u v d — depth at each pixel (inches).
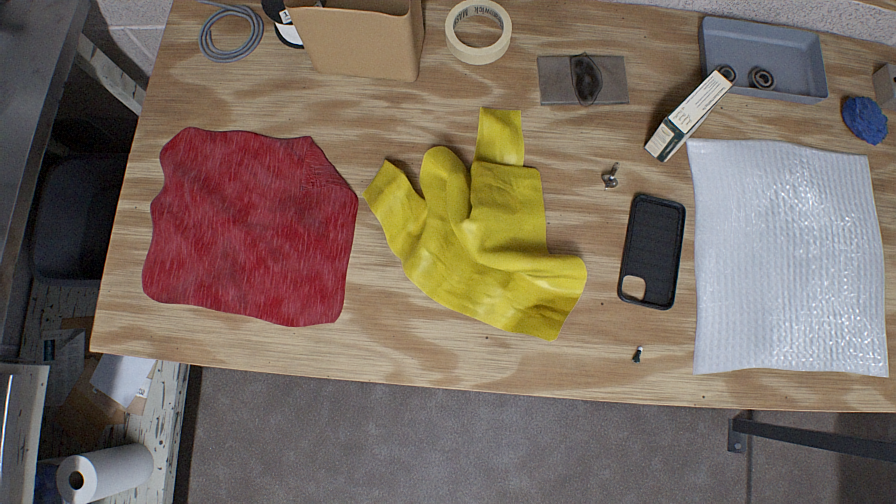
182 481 57.09
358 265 26.36
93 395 49.37
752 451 57.45
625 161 27.51
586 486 56.90
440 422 58.53
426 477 57.24
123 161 49.36
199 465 57.51
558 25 29.37
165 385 49.94
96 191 54.20
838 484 56.35
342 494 56.86
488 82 28.58
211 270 26.04
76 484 40.02
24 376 30.10
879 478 56.33
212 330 25.67
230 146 27.82
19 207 27.68
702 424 58.23
